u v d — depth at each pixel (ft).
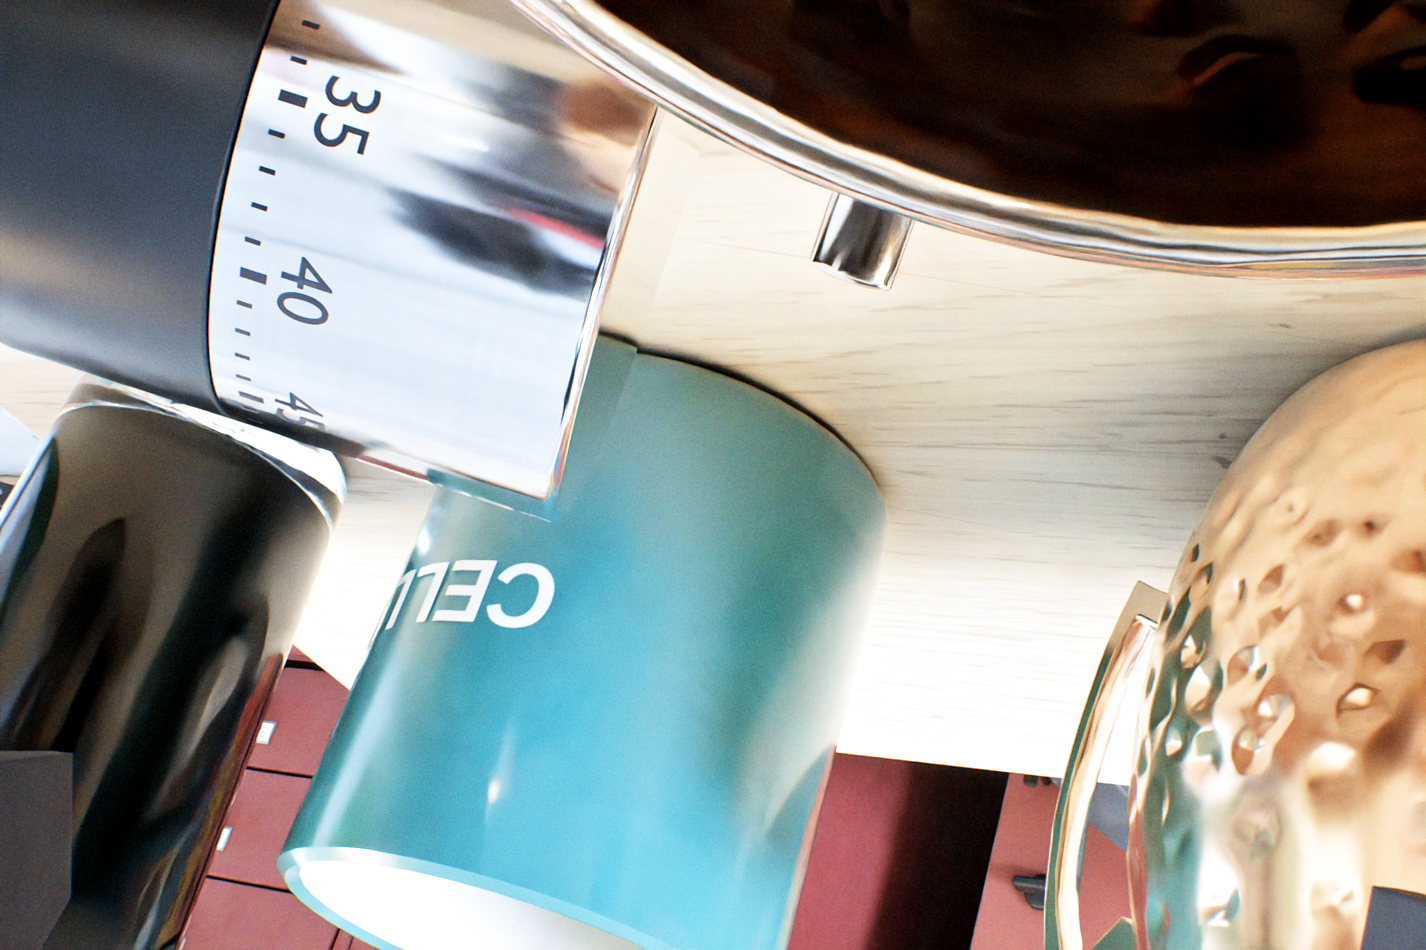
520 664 0.909
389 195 0.590
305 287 0.606
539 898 0.855
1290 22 0.346
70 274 0.623
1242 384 0.878
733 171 0.848
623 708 0.900
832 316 0.929
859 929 5.271
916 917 5.633
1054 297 0.861
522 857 0.861
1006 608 1.158
